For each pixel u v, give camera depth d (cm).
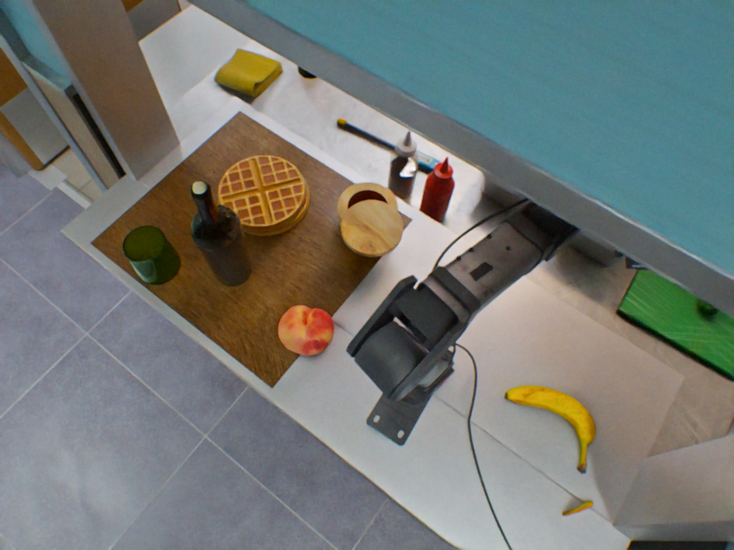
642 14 26.6
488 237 62.1
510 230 63.1
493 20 32.1
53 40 81.6
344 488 174.9
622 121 31.6
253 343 97.5
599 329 99.9
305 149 117.9
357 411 92.5
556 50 30.9
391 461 88.9
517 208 119.8
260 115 122.1
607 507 86.1
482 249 61.1
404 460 89.0
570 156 36.0
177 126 131.9
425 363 54.0
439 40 35.7
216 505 172.0
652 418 92.6
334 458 179.0
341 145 129.9
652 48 27.5
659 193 33.7
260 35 47.2
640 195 34.7
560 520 85.2
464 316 55.1
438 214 116.0
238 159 116.2
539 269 115.5
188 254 105.5
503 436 90.9
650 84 28.9
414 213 110.8
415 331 56.1
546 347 98.1
